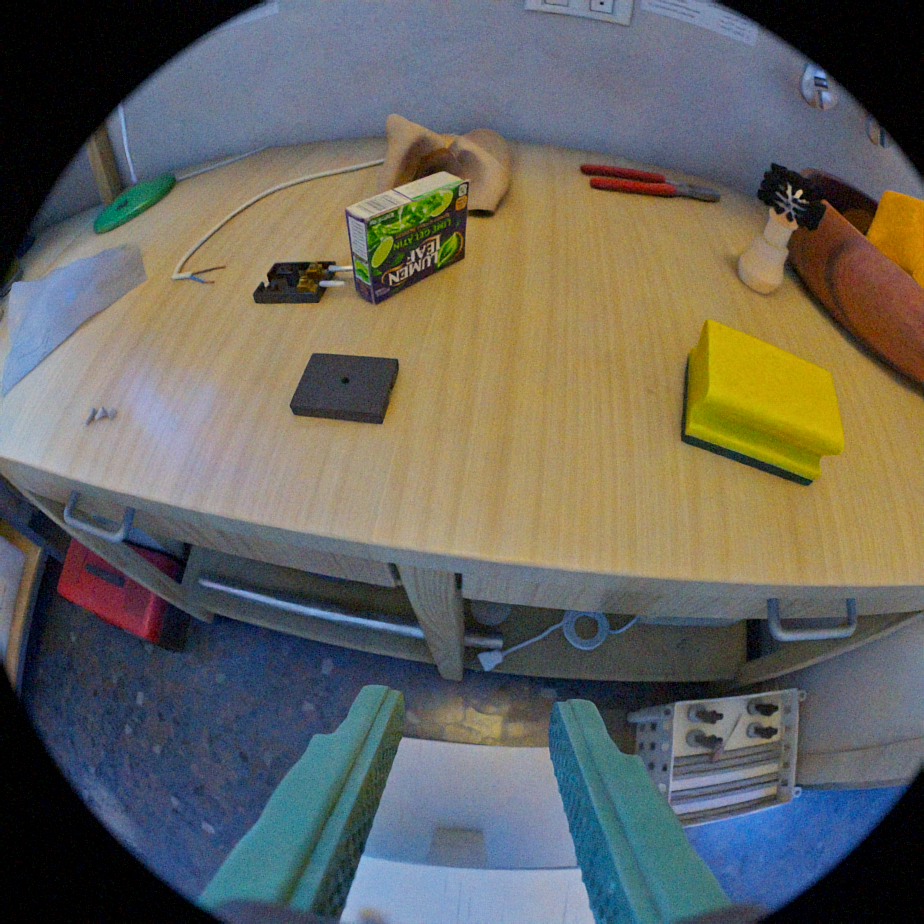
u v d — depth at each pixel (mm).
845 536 241
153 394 271
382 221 262
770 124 395
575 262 354
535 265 347
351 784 69
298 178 437
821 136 376
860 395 309
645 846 53
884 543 239
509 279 336
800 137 393
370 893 254
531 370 290
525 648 884
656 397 285
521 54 393
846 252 295
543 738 922
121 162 473
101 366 285
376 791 80
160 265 355
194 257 357
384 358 276
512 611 921
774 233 313
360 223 258
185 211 416
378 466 251
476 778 857
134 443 250
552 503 245
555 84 427
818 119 355
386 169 369
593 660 875
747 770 745
